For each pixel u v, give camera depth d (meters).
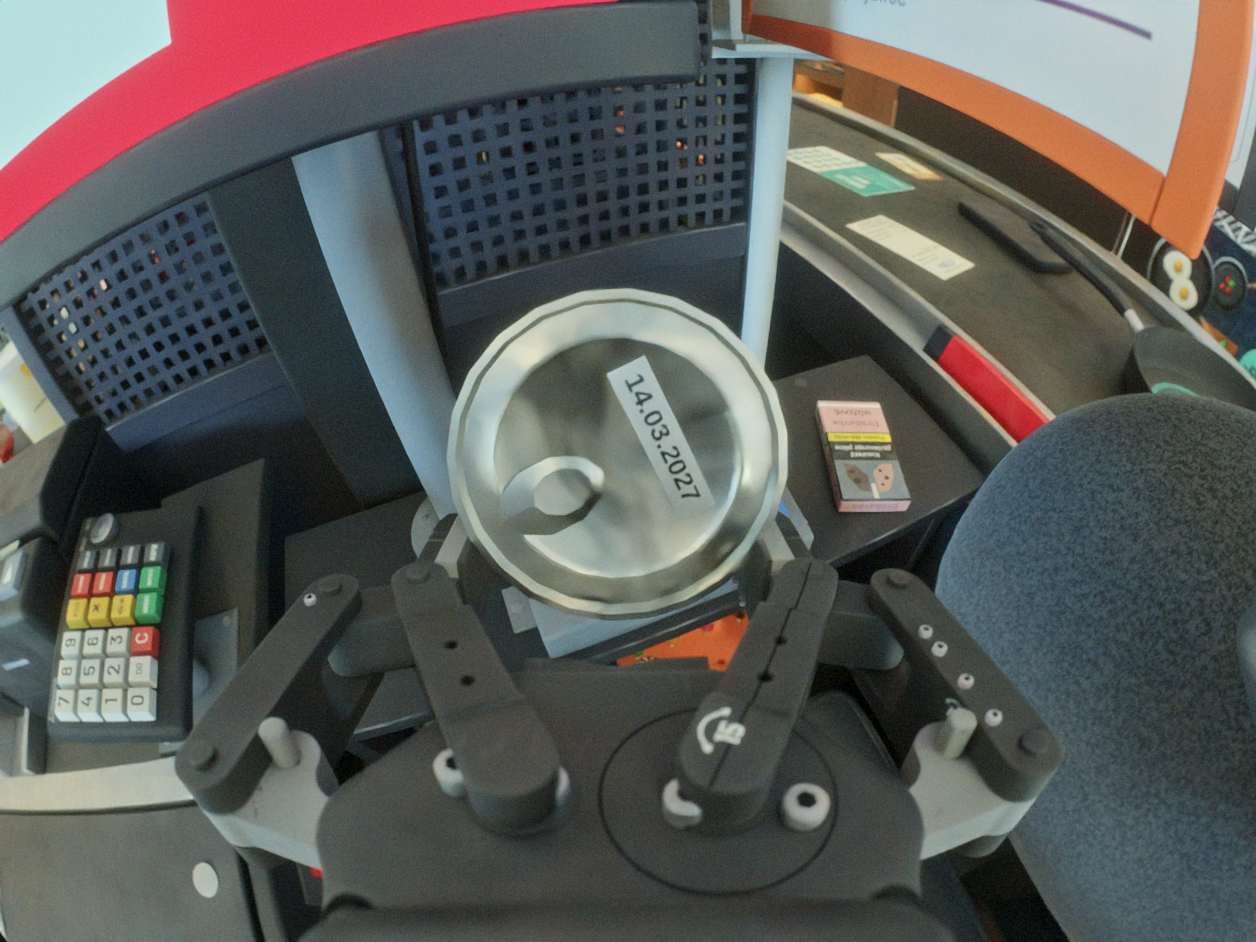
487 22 0.102
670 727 0.076
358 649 0.103
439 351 0.277
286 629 0.089
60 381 0.339
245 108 0.098
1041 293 0.540
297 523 0.600
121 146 0.091
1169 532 0.169
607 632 0.313
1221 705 0.132
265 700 0.072
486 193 0.438
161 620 0.234
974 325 0.490
